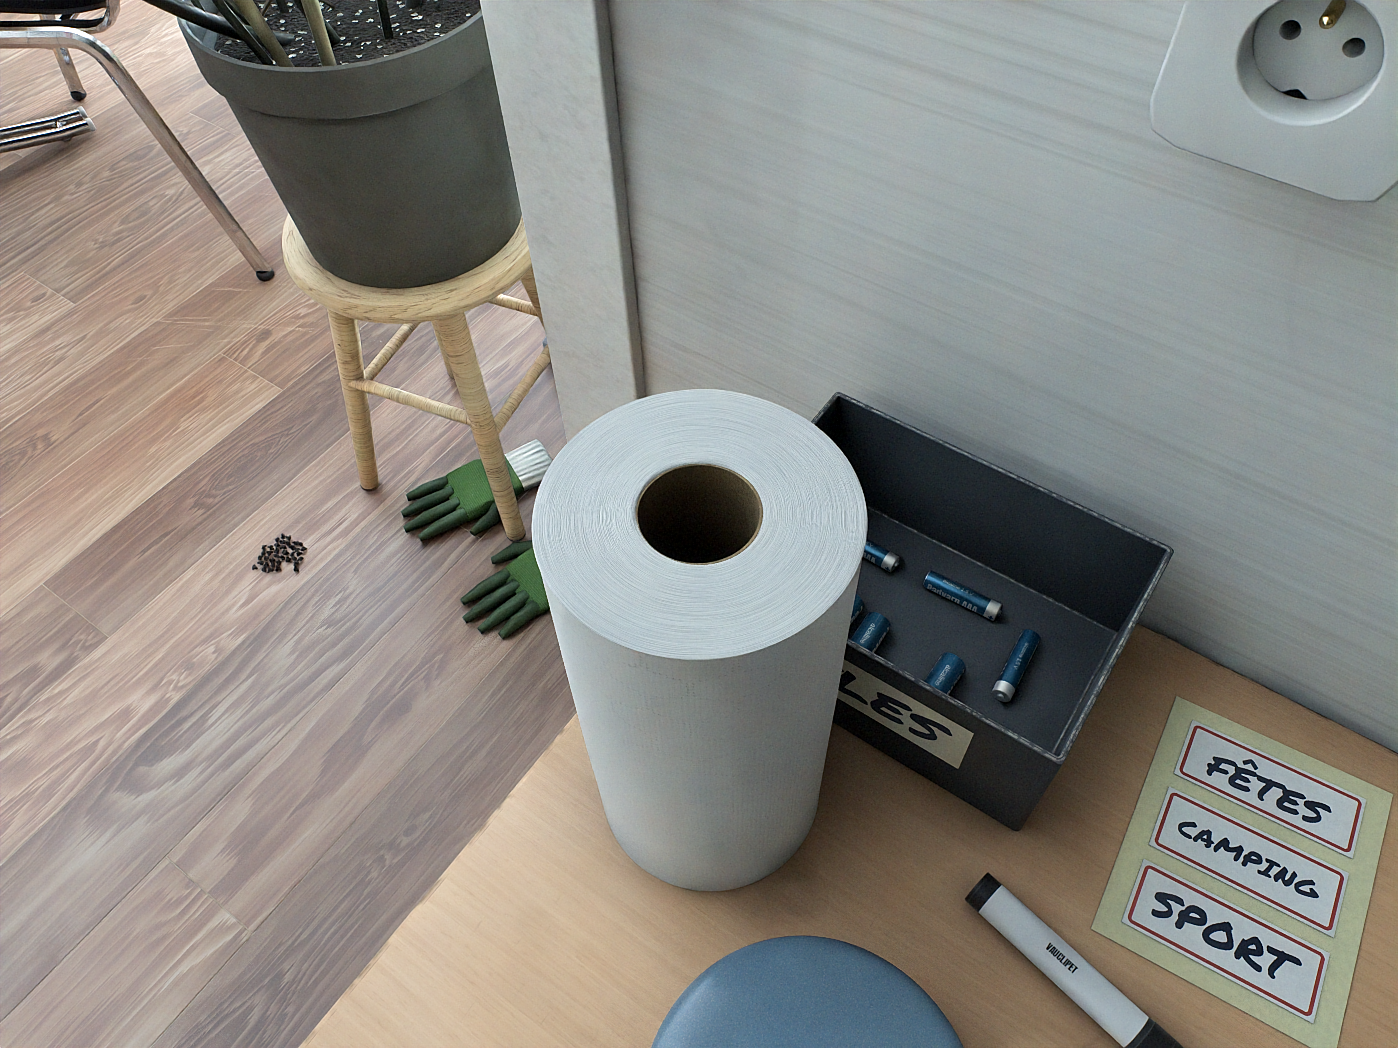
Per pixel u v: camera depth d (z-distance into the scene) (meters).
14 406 1.553
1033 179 0.435
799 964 0.405
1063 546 0.545
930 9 0.410
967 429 0.562
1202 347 0.442
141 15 2.226
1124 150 0.403
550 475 0.354
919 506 0.594
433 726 1.227
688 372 0.679
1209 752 0.529
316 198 0.991
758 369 0.633
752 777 0.390
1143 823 0.509
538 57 0.541
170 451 1.492
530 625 1.305
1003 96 0.417
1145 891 0.489
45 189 1.869
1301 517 0.473
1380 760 0.525
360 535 1.395
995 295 0.488
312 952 1.080
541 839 0.513
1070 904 0.488
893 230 0.497
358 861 1.135
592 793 0.526
